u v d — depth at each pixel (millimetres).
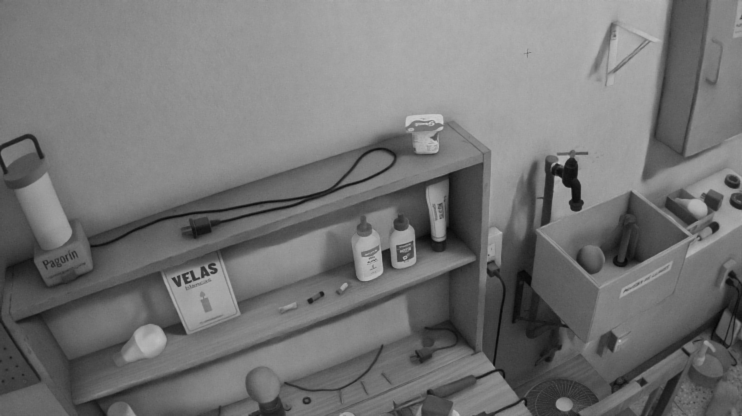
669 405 1387
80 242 781
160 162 881
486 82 1075
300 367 1259
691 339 2299
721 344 2257
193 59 817
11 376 922
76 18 701
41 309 770
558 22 1069
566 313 1263
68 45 716
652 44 1216
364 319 1263
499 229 1312
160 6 751
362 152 1017
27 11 660
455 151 998
